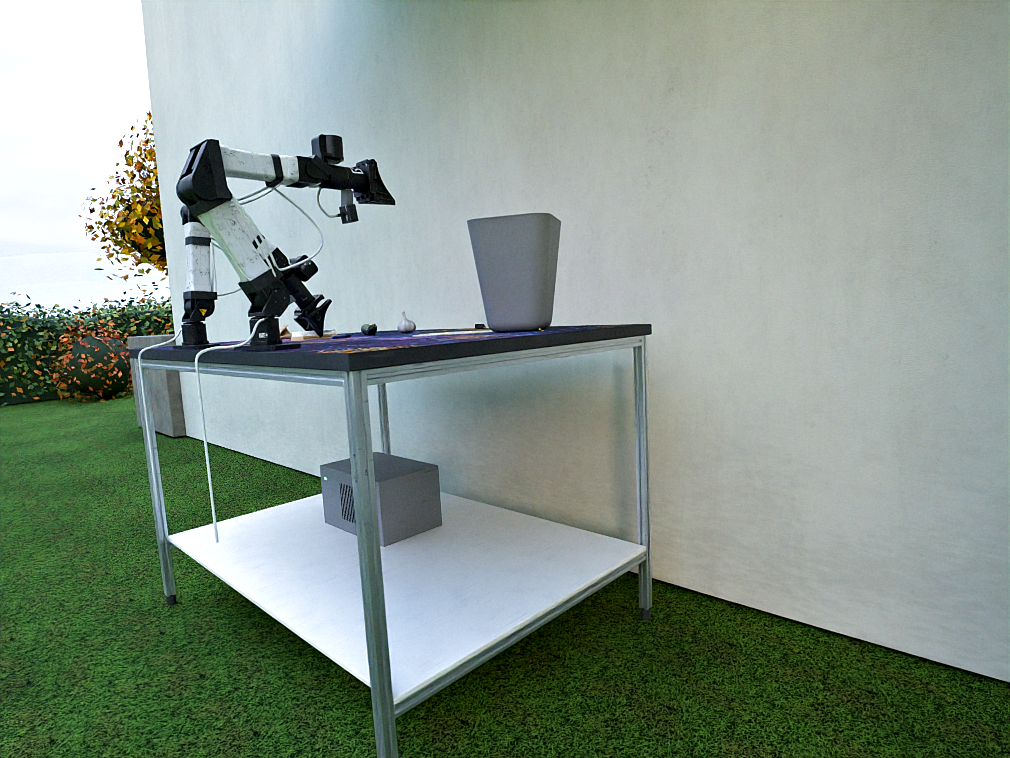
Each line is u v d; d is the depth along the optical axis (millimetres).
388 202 1544
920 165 1390
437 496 2019
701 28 1707
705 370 1831
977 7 1277
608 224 2006
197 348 1554
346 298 3177
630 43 1867
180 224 4744
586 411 2167
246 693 1538
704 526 1897
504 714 1413
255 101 3625
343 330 3236
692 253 1814
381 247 2906
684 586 1973
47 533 2854
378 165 2844
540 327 1580
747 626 1738
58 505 3321
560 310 2192
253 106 3651
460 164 2459
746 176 1674
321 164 1359
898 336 1466
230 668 1655
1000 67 1265
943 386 1413
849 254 1519
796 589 1717
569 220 2115
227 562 1806
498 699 1470
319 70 3098
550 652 1663
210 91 4062
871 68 1432
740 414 1771
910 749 1220
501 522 2039
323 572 1703
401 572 1678
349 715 1435
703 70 1719
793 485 1688
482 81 2319
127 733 1396
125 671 1658
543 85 2120
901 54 1386
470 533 1952
